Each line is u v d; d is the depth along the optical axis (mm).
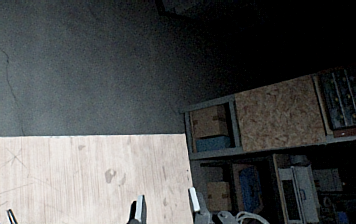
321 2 8042
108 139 496
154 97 2074
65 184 397
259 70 6829
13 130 1073
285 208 2028
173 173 672
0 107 1049
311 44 7550
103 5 1758
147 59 2103
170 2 2354
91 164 448
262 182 3076
